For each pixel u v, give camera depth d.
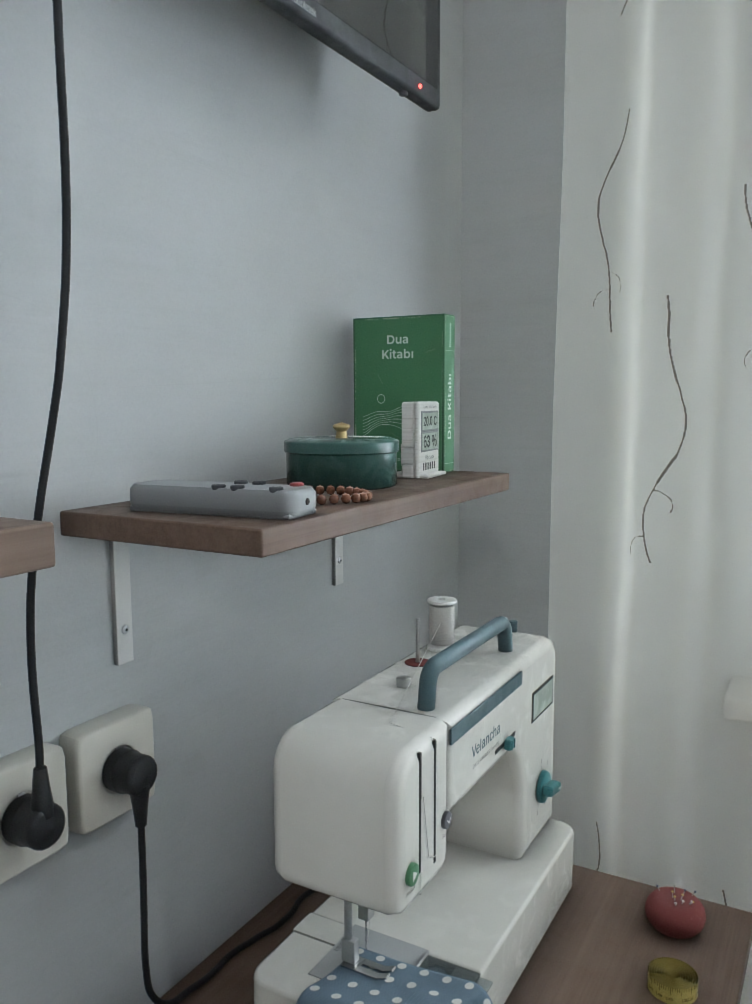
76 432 0.677
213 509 0.630
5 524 0.393
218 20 0.794
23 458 0.635
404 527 1.187
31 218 0.629
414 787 0.625
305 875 0.651
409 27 0.873
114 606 0.719
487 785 0.875
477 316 1.297
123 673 0.737
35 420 0.642
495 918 0.774
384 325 0.988
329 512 0.648
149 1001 0.790
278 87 0.879
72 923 0.703
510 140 1.242
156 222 0.739
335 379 1.008
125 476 0.725
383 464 0.806
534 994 0.781
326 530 0.639
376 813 0.612
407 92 0.889
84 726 0.690
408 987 0.680
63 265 0.562
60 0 0.539
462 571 1.358
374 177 1.059
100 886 0.728
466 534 1.347
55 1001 0.692
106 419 0.703
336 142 0.980
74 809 0.677
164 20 0.734
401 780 0.611
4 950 0.646
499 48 1.235
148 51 0.720
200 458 0.807
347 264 1.016
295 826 0.651
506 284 1.269
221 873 0.873
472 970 0.705
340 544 1.030
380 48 0.826
